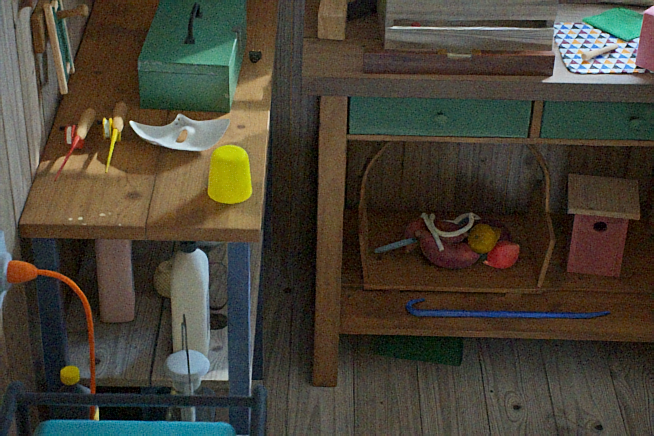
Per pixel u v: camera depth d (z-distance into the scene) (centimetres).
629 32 312.7
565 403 342.3
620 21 317.3
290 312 370.0
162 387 298.0
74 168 261.2
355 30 313.7
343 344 359.2
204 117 278.7
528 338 337.3
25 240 253.0
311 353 355.8
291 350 356.6
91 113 274.1
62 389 245.8
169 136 271.4
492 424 335.1
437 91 296.0
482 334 336.6
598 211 342.5
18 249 248.0
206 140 269.1
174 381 243.5
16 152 243.8
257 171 261.9
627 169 376.6
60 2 263.5
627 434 333.8
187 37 283.9
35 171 260.2
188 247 261.7
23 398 205.9
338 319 333.3
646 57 298.0
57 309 255.8
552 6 296.3
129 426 207.3
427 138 306.9
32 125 256.6
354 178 378.7
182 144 269.1
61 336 259.2
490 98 296.8
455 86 295.3
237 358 261.9
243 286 252.7
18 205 246.4
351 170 377.3
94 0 324.6
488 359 355.6
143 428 207.0
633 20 317.8
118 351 276.2
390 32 298.4
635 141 307.0
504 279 349.7
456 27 299.1
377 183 379.5
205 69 275.3
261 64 298.7
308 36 310.6
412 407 339.4
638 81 295.7
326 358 339.8
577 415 338.7
